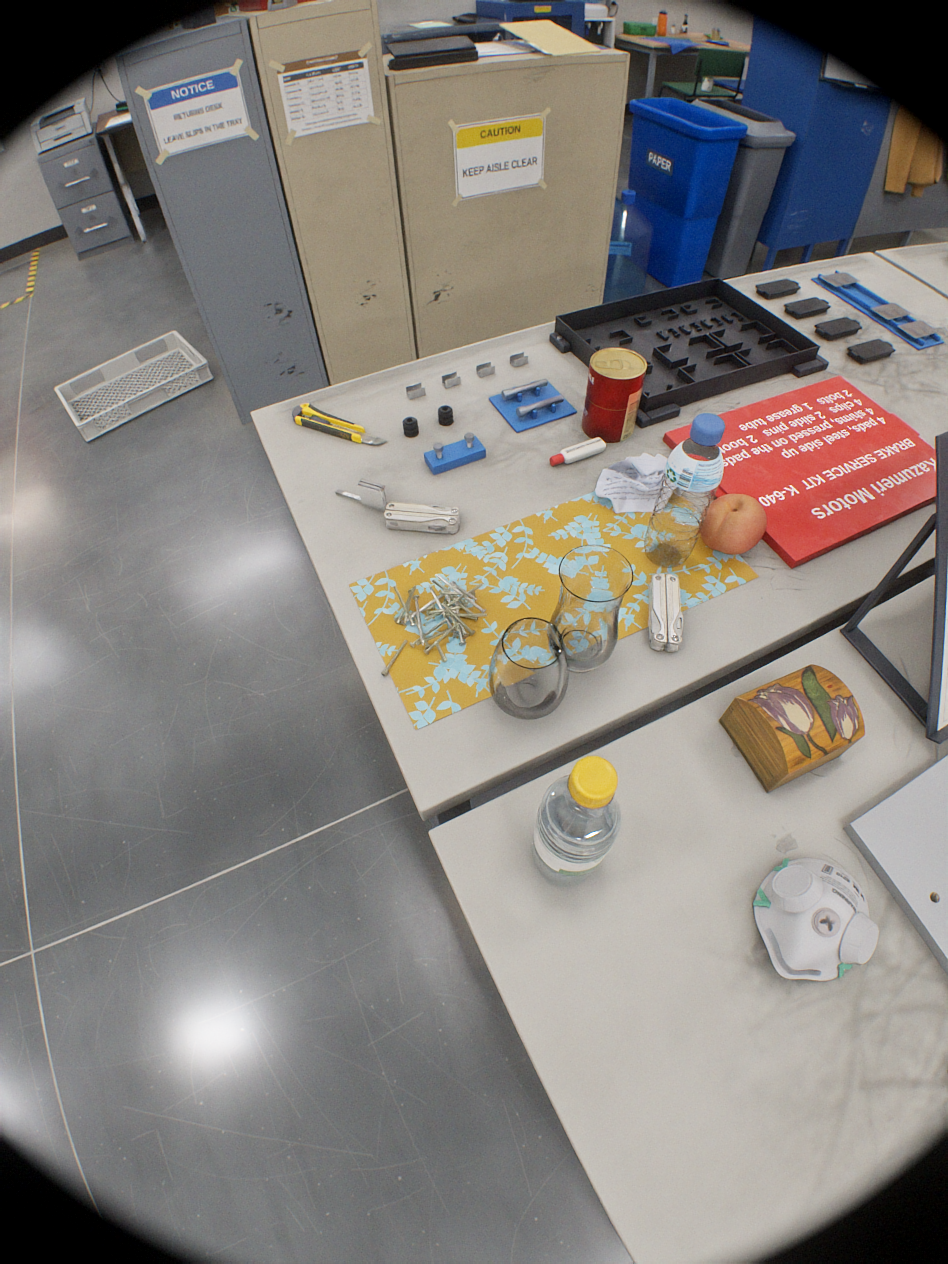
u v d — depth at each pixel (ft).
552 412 3.061
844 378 3.234
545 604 2.408
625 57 5.946
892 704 2.105
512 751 2.067
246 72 4.760
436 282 7.341
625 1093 1.501
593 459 2.882
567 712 2.142
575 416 3.071
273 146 5.472
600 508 2.694
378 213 6.381
